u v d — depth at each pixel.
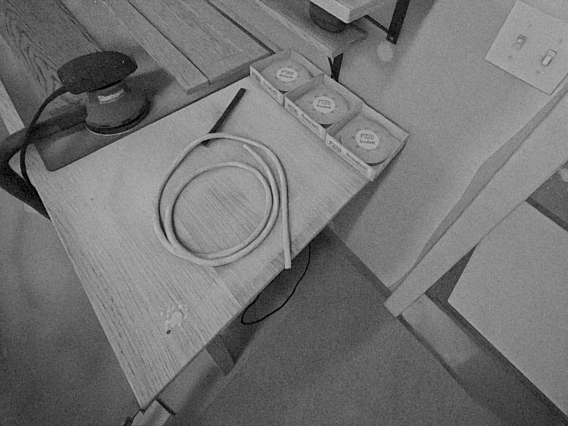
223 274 0.521
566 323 1.296
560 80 0.484
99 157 0.634
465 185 0.713
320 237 1.400
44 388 0.960
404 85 0.710
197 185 0.623
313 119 0.763
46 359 1.005
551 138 0.521
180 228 0.562
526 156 0.565
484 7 0.520
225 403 0.993
